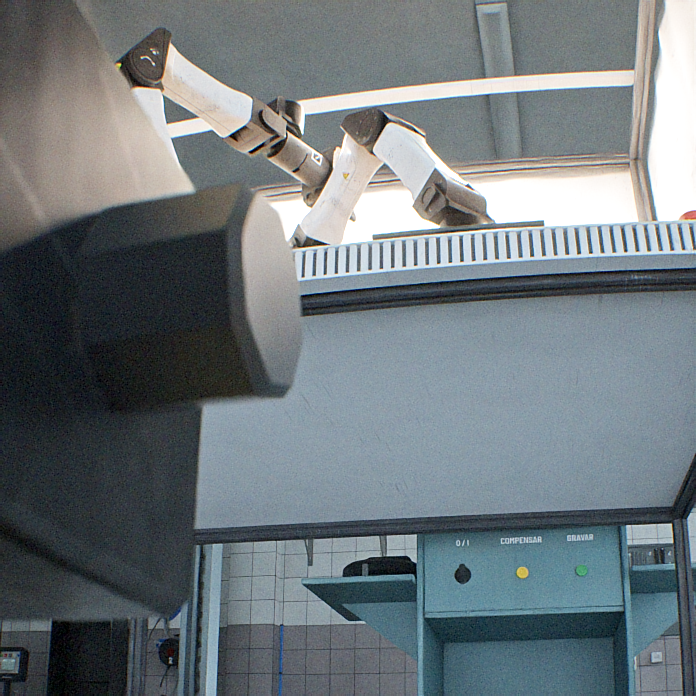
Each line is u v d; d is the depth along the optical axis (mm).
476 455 1513
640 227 870
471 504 1781
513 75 3557
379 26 3365
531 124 3968
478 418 1357
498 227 933
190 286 93
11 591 109
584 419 1351
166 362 98
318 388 1257
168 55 1129
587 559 2022
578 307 1020
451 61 3568
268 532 1935
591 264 885
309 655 6973
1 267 80
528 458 1523
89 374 98
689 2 1297
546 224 2053
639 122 1862
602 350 1125
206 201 96
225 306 92
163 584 117
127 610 121
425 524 1870
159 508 117
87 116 96
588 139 4049
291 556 7201
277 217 106
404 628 2262
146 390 102
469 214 1020
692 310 1011
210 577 5659
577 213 2043
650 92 3674
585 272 920
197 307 93
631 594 2165
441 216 1040
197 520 1901
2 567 97
